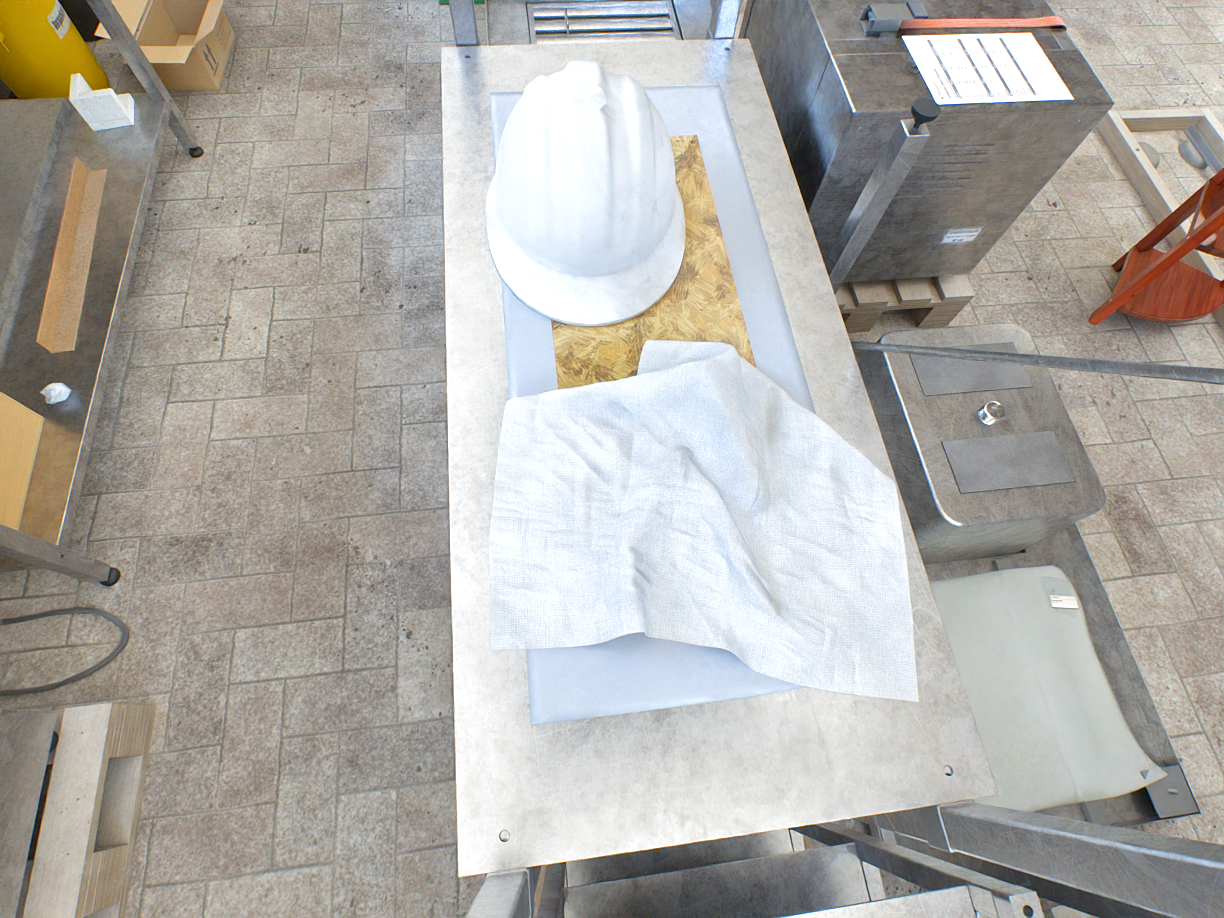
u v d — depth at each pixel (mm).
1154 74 2428
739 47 846
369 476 1584
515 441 586
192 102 2103
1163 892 298
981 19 1329
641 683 505
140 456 1576
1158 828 1339
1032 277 1964
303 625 1428
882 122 1218
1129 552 1599
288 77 2176
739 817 470
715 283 675
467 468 575
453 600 526
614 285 645
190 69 2060
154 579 1453
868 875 946
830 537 562
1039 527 1326
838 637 523
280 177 1983
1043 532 1371
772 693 507
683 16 1672
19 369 1438
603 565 531
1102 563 1583
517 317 646
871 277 1671
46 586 1435
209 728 1332
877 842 922
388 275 1845
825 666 515
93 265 1568
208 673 1376
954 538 1319
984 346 1422
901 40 1286
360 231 1908
